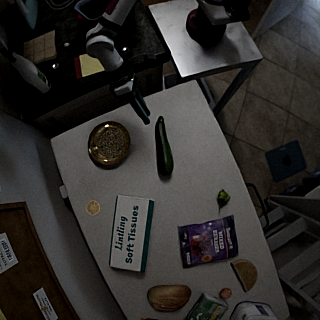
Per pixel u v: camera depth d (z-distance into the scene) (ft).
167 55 2.220
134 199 1.940
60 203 2.321
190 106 2.327
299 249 3.831
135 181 2.197
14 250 1.192
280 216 4.185
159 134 2.143
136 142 2.250
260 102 5.359
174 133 2.279
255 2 5.913
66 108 2.390
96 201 2.135
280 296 2.078
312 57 5.713
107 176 2.191
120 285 2.042
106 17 1.090
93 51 1.226
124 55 2.172
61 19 2.225
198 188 2.214
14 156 1.705
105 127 2.227
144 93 3.048
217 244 2.042
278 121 5.314
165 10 2.507
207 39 2.391
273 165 5.136
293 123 5.333
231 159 2.269
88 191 2.162
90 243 2.090
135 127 2.271
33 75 1.723
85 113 2.776
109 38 1.190
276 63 5.571
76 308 1.570
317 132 5.343
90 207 2.128
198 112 2.321
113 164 2.210
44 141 2.512
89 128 2.249
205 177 2.232
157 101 2.319
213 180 2.231
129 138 2.166
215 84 5.363
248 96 5.364
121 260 1.859
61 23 2.215
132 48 2.187
